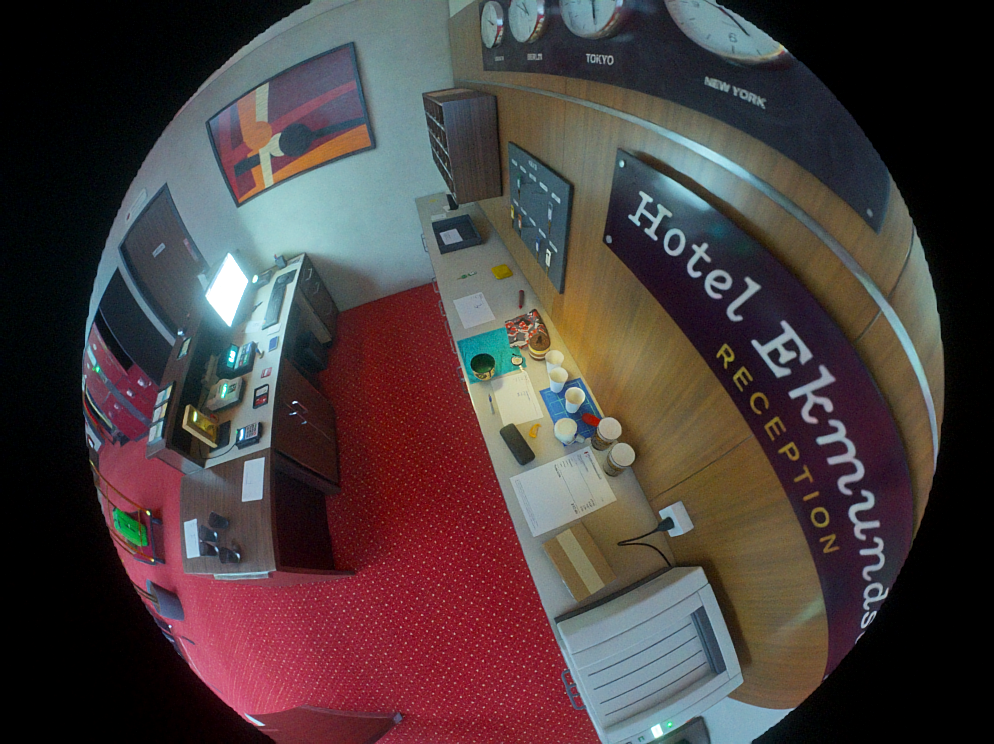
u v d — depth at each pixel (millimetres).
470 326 1367
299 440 1480
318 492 1700
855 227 171
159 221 1135
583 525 824
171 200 1062
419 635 1367
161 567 1220
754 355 383
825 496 277
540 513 932
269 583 1282
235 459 1173
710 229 385
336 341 2574
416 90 1469
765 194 285
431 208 2048
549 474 1000
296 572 1053
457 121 1049
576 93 555
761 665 382
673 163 420
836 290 235
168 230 1276
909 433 138
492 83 960
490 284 1520
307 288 2061
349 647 1283
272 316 1693
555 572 830
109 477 1514
